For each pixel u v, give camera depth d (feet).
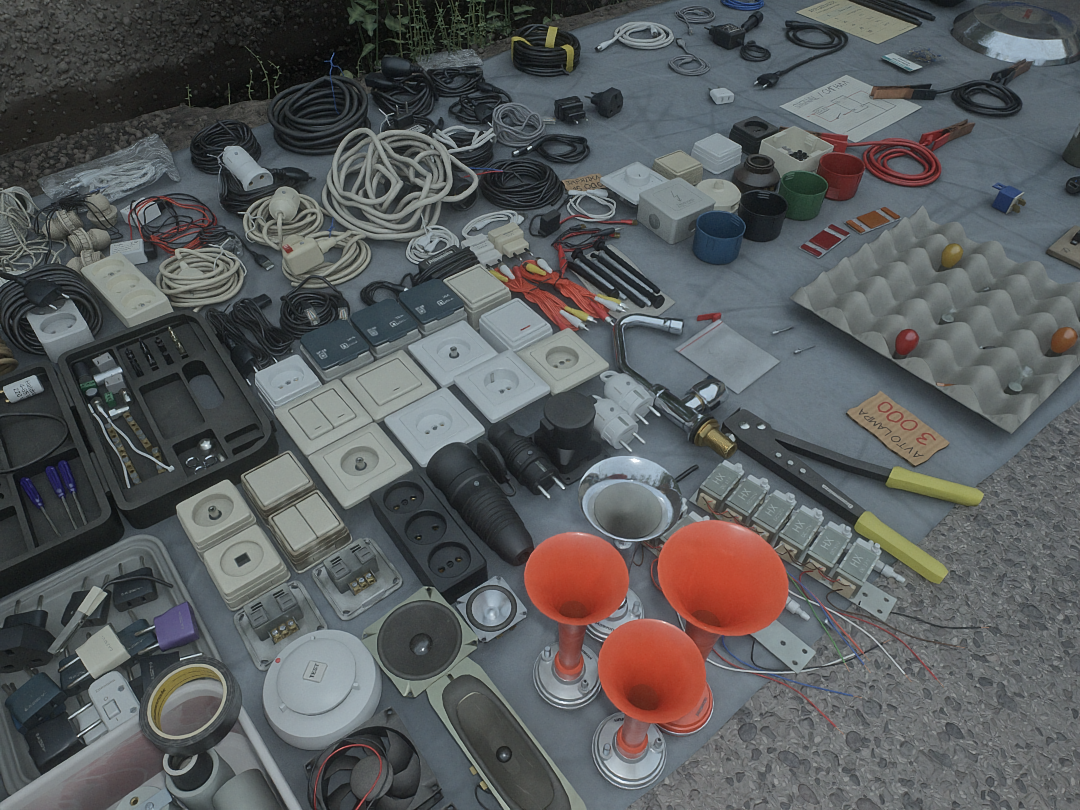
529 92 4.665
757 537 1.722
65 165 4.063
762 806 2.003
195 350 3.025
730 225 3.597
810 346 3.163
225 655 2.253
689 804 2.003
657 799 2.011
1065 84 4.828
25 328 3.097
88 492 2.597
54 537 2.477
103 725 2.056
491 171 3.889
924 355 3.027
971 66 4.983
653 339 3.193
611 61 4.970
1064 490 2.704
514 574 2.443
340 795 1.937
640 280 3.414
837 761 2.080
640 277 3.411
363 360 2.936
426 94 4.408
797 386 3.021
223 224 3.702
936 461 2.773
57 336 2.917
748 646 2.292
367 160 3.805
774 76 4.749
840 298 3.248
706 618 1.872
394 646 2.173
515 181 3.991
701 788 2.030
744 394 2.987
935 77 4.872
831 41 5.172
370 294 3.362
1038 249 3.650
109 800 1.935
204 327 3.039
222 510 2.499
